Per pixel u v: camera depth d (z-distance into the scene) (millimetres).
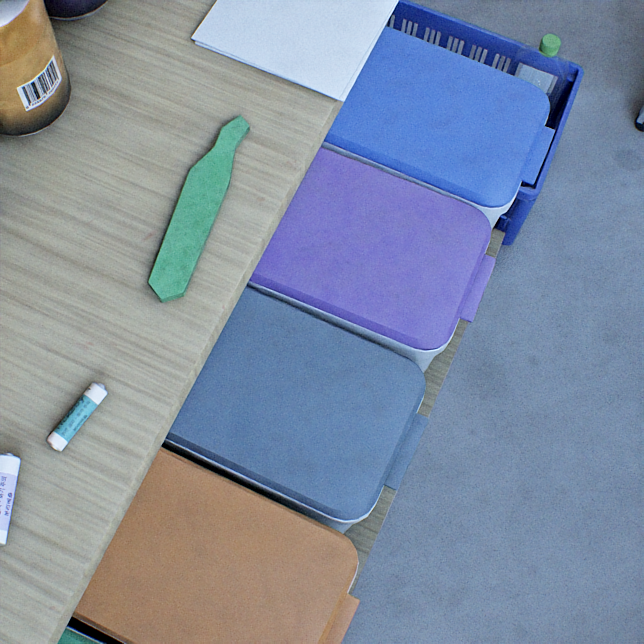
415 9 1579
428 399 1429
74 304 531
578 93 1759
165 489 945
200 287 538
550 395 1526
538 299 1591
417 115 1127
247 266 545
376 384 995
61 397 510
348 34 606
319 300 1036
